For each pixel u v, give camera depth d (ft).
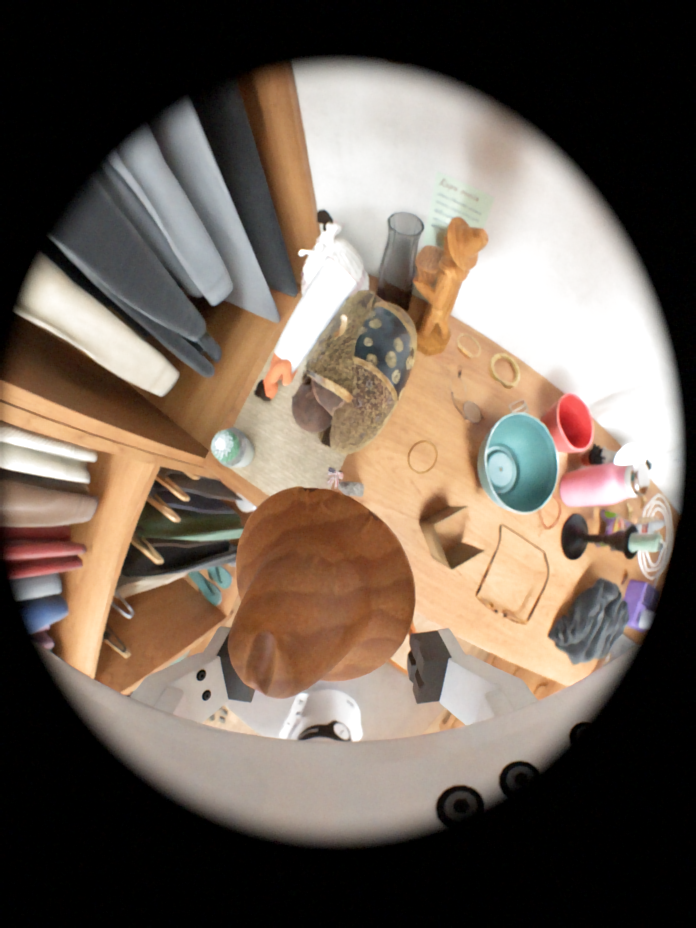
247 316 2.567
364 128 0.966
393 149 1.018
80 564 1.223
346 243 1.561
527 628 1.516
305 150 1.204
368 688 1.724
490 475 1.662
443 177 1.027
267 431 1.885
